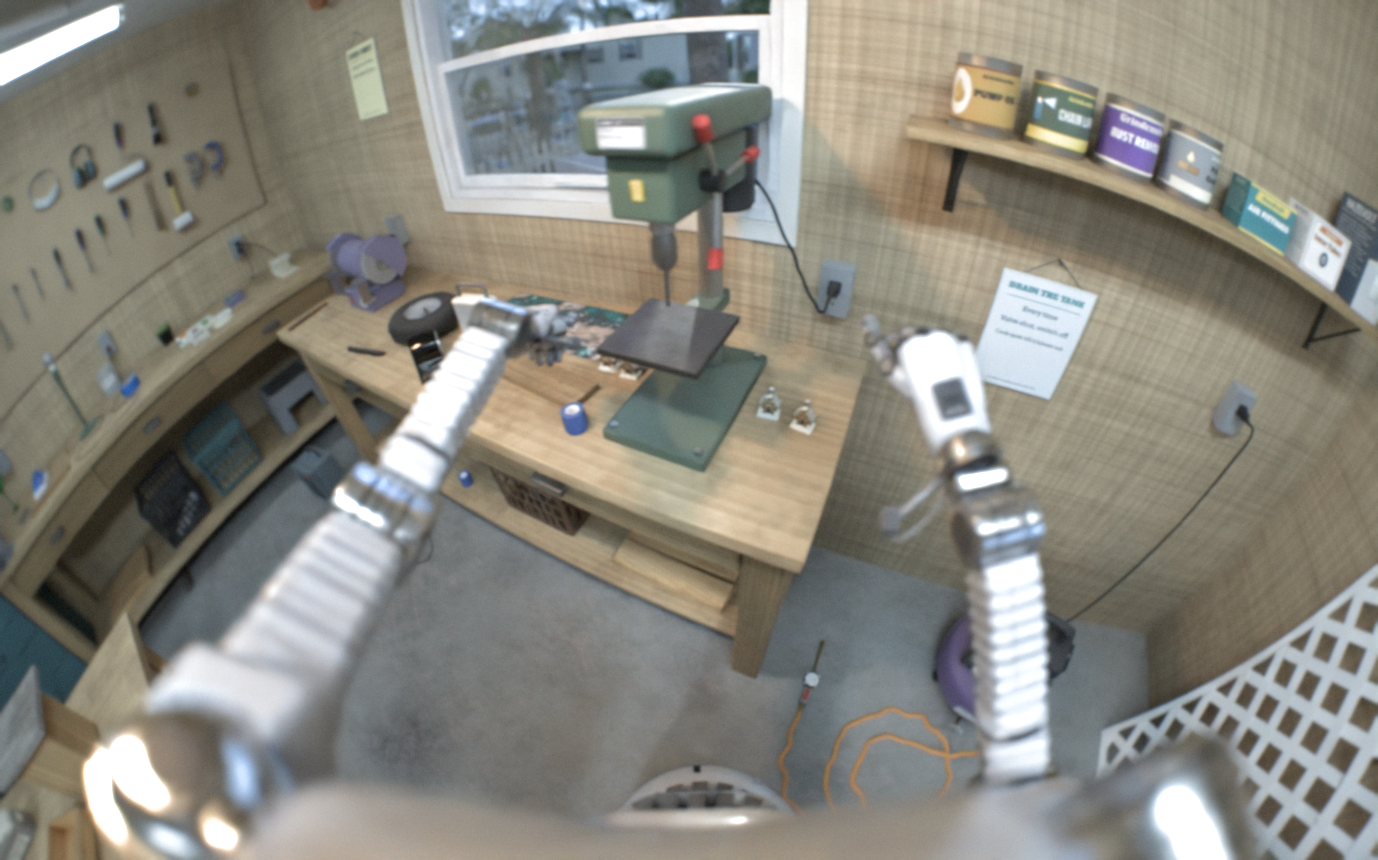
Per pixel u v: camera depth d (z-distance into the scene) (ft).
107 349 3.417
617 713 3.967
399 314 3.991
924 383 1.393
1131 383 2.565
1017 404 3.156
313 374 5.015
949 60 2.057
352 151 4.703
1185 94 1.369
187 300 4.854
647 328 2.689
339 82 4.045
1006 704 0.967
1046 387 2.928
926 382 1.390
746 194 2.770
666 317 2.776
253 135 5.058
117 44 1.842
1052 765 0.874
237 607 4.359
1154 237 1.977
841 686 4.072
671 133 1.653
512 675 4.230
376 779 3.145
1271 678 1.306
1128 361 2.500
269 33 3.914
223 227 5.148
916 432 3.764
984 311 2.887
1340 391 1.301
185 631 3.823
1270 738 0.986
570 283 4.489
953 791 0.349
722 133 2.044
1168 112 1.508
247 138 4.975
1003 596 1.044
